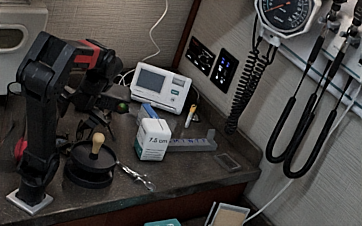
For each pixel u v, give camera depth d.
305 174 1.877
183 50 2.184
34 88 1.212
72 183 1.585
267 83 1.933
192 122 2.071
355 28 1.548
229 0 1.997
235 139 2.035
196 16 2.116
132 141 1.845
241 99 1.838
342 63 1.638
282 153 1.843
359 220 1.762
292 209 1.932
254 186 2.033
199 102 2.133
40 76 1.203
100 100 1.706
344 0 1.558
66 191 1.551
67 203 1.516
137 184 1.687
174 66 2.210
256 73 1.783
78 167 1.628
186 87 2.037
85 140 1.643
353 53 1.610
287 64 1.867
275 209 1.982
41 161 1.383
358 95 1.683
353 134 1.736
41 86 1.204
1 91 1.654
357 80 1.616
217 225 1.875
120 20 1.935
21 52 1.620
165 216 1.854
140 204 1.680
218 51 2.064
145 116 1.886
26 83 1.211
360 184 1.743
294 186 1.913
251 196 2.049
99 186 1.603
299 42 1.798
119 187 1.647
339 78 1.718
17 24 1.555
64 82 1.246
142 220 1.788
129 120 1.933
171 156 1.860
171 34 2.121
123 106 1.721
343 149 1.767
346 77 1.702
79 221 1.570
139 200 1.666
